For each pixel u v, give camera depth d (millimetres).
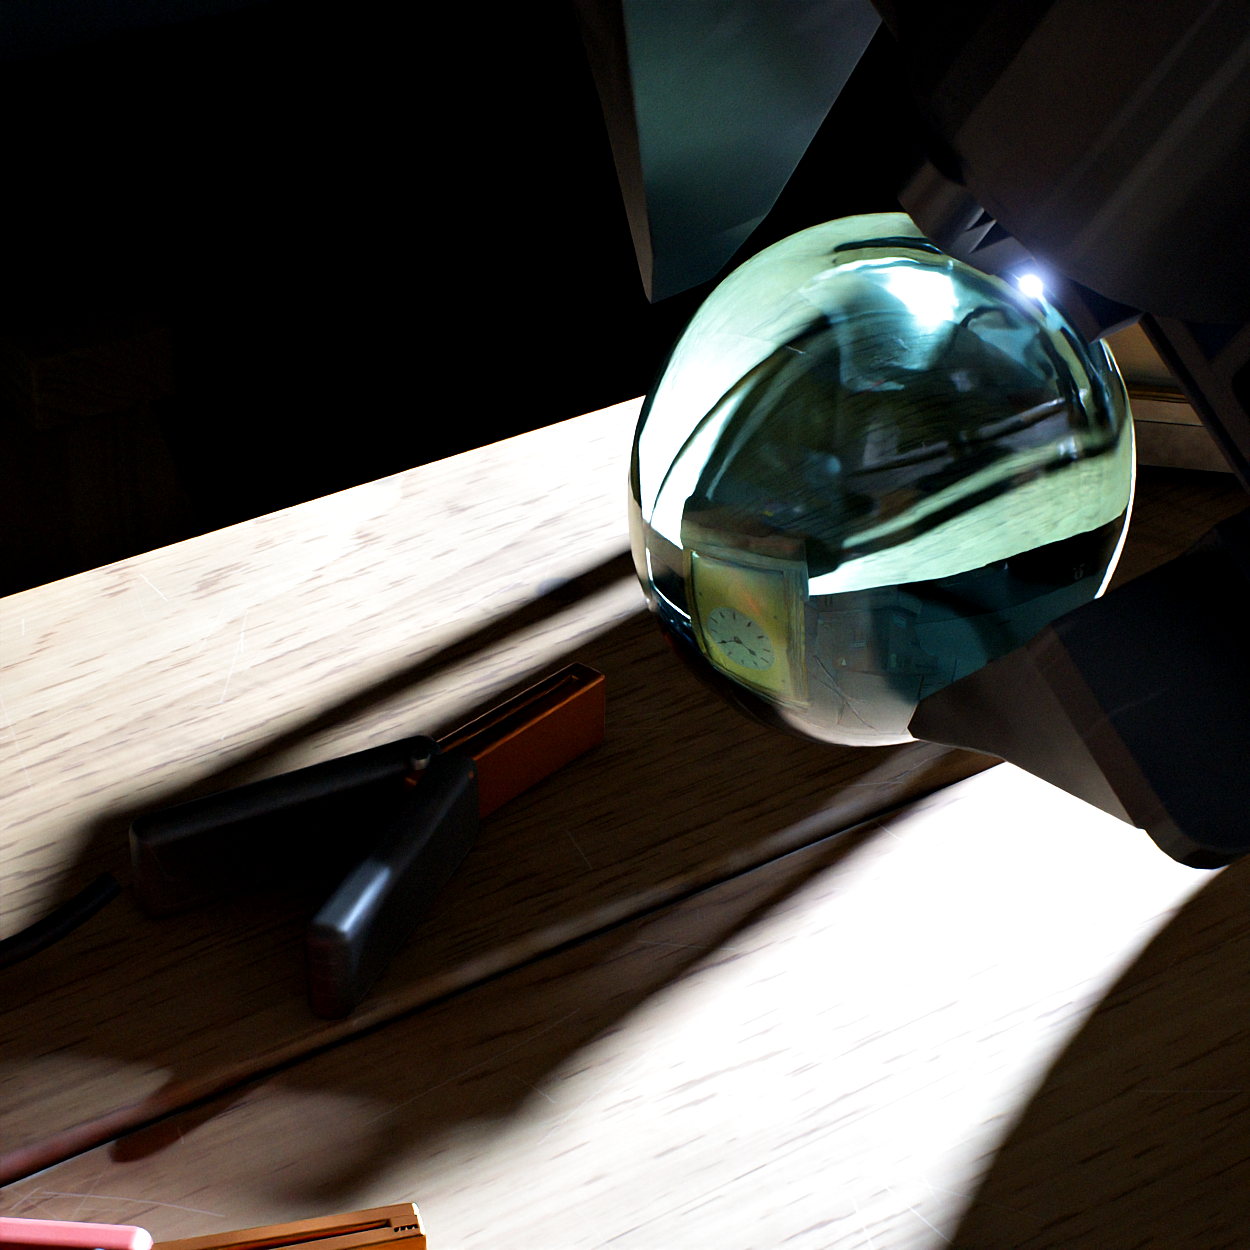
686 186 356
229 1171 436
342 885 466
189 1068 455
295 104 1741
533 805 517
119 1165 437
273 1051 460
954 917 491
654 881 498
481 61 2034
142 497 1829
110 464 1805
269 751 530
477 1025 465
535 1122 446
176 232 1744
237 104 1715
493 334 2129
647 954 481
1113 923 490
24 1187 432
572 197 1996
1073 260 276
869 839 510
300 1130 444
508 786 511
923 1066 458
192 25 1662
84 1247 395
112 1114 446
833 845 508
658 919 489
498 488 615
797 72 348
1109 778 292
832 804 518
